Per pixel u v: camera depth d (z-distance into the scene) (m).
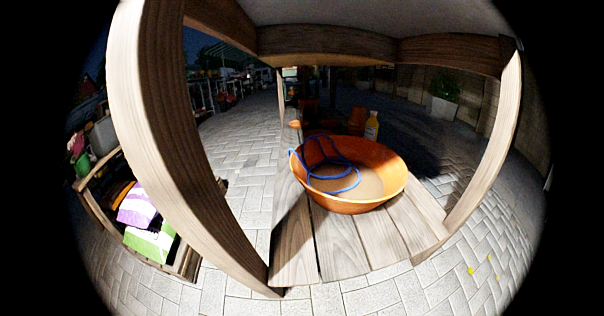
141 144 0.058
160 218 0.367
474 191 0.211
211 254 0.139
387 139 1.492
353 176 0.499
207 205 0.119
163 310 0.189
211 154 1.304
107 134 0.269
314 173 0.522
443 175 0.906
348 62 0.652
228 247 0.142
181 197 0.085
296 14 0.306
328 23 0.383
